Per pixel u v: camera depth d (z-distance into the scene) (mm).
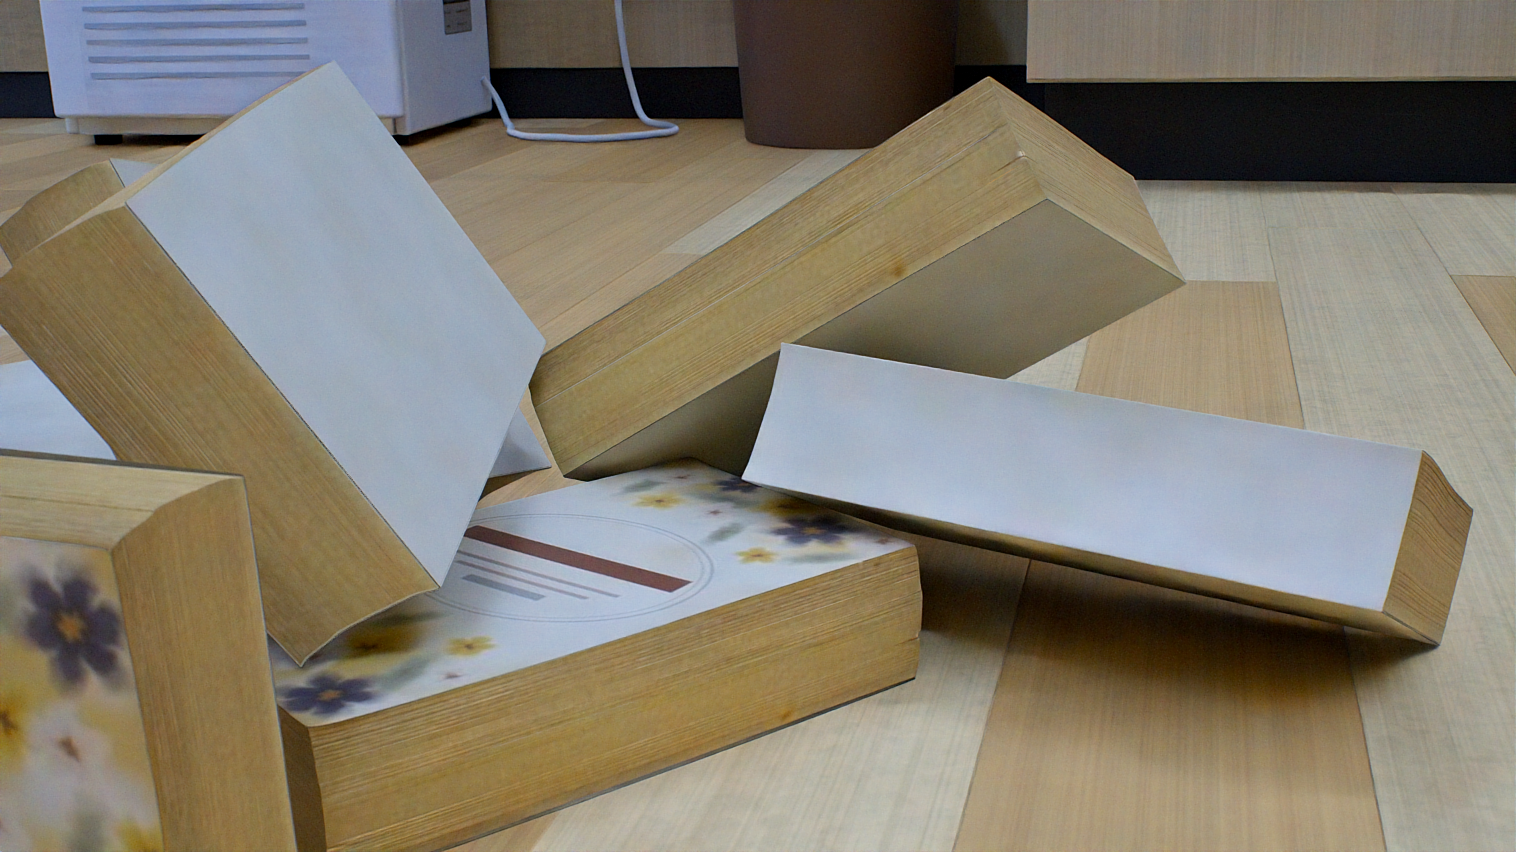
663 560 471
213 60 1699
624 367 531
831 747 451
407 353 457
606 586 455
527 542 488
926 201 481
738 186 1395
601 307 972
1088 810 416
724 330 513
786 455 490
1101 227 498
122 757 305
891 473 474
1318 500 422
